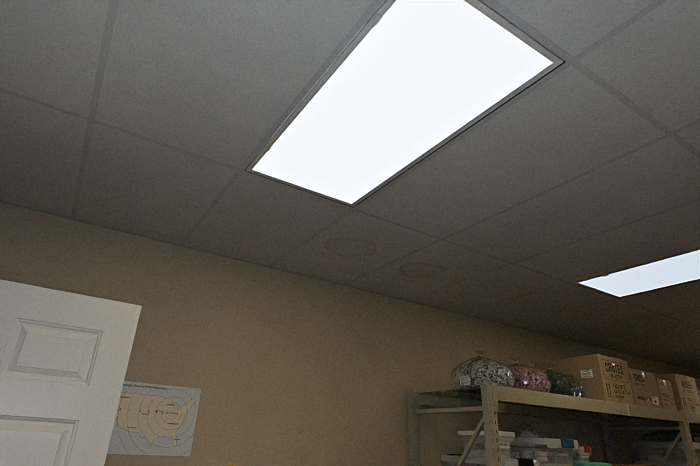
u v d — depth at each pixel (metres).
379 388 3.316
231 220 2.506
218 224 2.561
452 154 1.850
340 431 3.037
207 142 1.851
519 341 4.346
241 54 1.416
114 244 2.659
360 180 2.067
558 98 1.528
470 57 1.386
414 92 1.535
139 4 1.264
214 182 2.138
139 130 1.796
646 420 4.941
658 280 3.071
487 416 2.735
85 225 2.608
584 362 3.690
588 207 2.197
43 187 2.255
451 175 1.993
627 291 3.306
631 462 4.674
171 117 1.714
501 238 2.565
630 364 5.297
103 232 2.649
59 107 1.684
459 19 1.263
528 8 1.220
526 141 1.749
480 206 2.236
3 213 2.406
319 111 1.645
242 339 2.886
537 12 1.230
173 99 1.621
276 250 2.877
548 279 3.143
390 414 3.293
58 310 1.671
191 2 1.252
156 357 2.579
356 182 2.085
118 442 2.342
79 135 1.841
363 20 1.278
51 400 1.571
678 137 1.680
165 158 1.969
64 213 2.518
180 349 2.663
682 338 4.550
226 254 2.979
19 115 1.737
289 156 1.915
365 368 3.309
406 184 2.079
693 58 1.344
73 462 1.549
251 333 2.931
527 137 1.727
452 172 1.971
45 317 1.640
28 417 1.522
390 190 2.134
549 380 3.513
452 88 1.510
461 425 3.615
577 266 2.900
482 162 1.892
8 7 1.286
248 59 1.434
